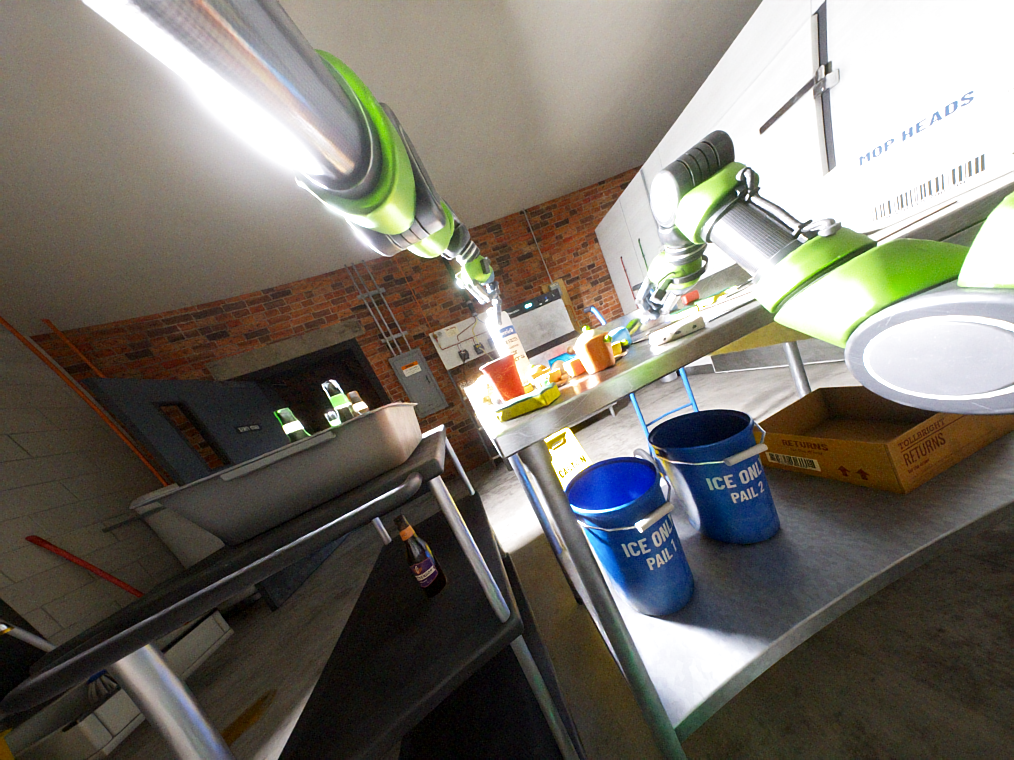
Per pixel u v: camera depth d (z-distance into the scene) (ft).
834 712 2.136
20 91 4.769
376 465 1.788
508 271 11.618
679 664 1.951
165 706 1.331
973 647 2.251
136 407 6.742
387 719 1.570
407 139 0.935
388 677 1.796
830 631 2.482
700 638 2.033
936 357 0.738
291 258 8.852
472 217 10.562
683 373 5.135
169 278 8.133
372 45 5.259
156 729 1.328
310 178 0.758
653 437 2.985
